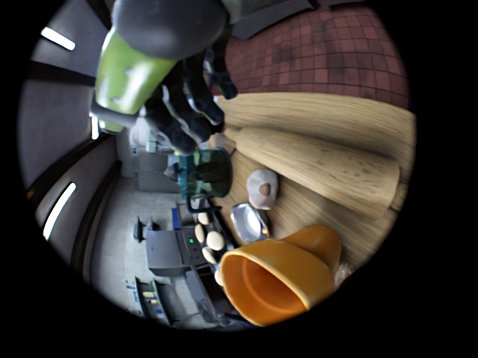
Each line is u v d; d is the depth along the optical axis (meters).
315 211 0.110
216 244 0.285
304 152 0.105
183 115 0.082
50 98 0.391
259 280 0.072
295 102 0.172
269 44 1.299
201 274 1.037
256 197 0.168
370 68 0.268
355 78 0.426
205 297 0.416
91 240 0.713
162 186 3.002
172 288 0.653
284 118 0.193
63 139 0.732
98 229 1.100
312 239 0.064
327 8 0.373
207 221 0.393
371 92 0.313
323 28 0.556
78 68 0.802
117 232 1.327
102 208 1.597
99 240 0.885
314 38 0.692
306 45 0.802
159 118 0.061
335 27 0.430
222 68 0.086
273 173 0.184
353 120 0.083
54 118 0.522
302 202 0.135
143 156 2.637
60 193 0.480
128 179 3.125
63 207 0.438
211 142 0.500
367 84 0.334
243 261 0.095
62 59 0.396
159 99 0.060
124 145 3.003
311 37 0.720
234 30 1.461
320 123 0.130
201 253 1.122
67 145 0.824
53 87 0.402
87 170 1.338
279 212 0.169
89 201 1.179
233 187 0.317
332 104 0.112
